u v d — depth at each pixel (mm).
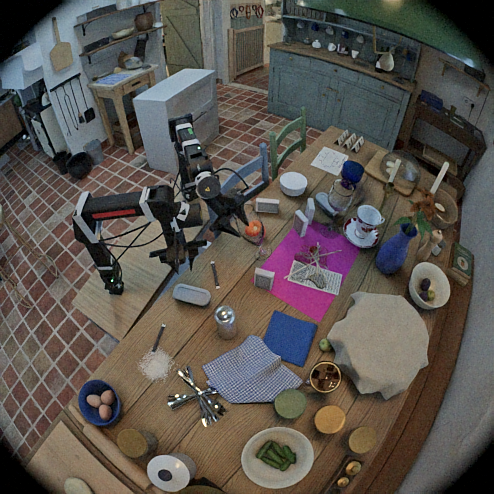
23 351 1480
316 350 846
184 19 2920
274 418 725
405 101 2049
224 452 662
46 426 1192
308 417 722
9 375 1346
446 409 904
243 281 991
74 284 1822
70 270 1890
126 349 839
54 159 2466
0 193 2525
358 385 682
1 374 1335
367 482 774
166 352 841
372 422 694
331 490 557
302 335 871
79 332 1615
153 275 1056
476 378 817
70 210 2257
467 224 1881
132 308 975
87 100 2265
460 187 2201
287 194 1221
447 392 998
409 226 846
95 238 700
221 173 2470
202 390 775
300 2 320
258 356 814
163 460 538
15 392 1281
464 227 1939
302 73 2503
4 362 1396
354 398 747
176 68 3761
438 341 1127
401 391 676
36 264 1916
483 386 726
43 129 2255
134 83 2158
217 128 2770
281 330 882
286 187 1186
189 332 883
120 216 684
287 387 760
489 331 910
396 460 815
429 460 731
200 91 2202
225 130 2905
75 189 2424
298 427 705
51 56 1546
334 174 1325
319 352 842
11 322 1597
